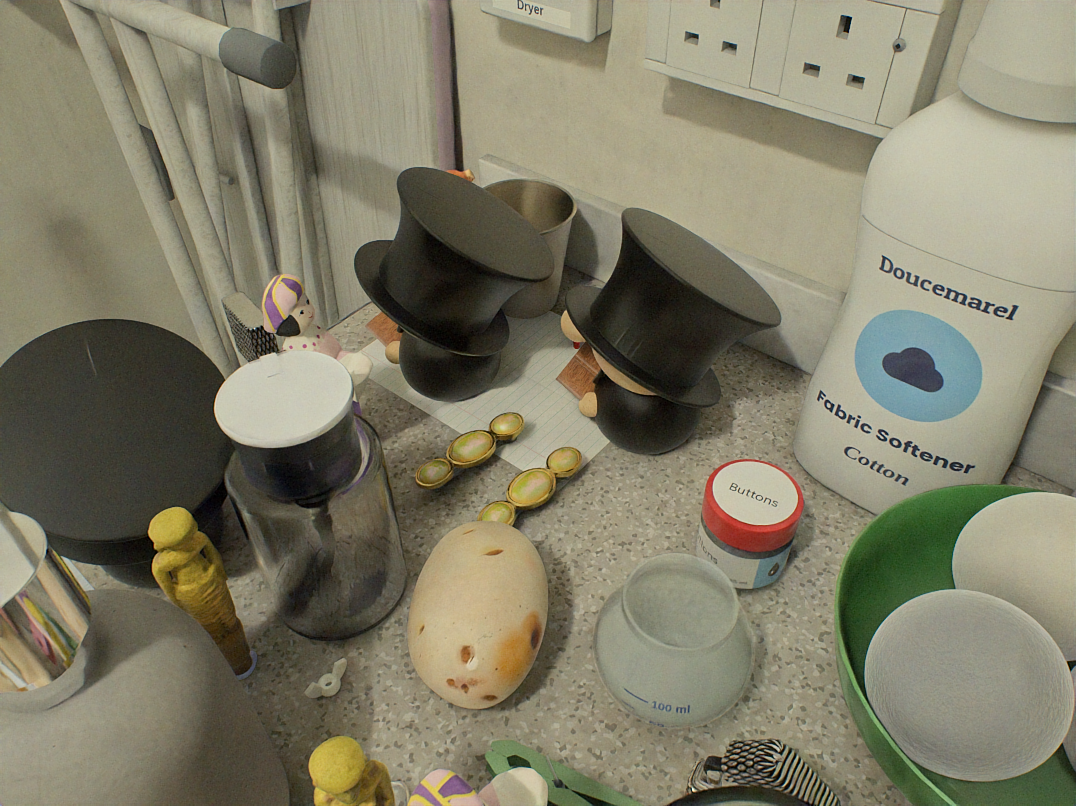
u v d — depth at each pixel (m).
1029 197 0.326
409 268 0.466
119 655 0.258
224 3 0.692
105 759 0.245
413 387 0.527
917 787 0.304
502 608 0.359
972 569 0.356
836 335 0.427
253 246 0.863
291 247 0.726
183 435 0.375
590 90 0.547
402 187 0.455
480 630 0.352
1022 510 0.351
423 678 0.362
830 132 0.460
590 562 0.443
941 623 0.312
